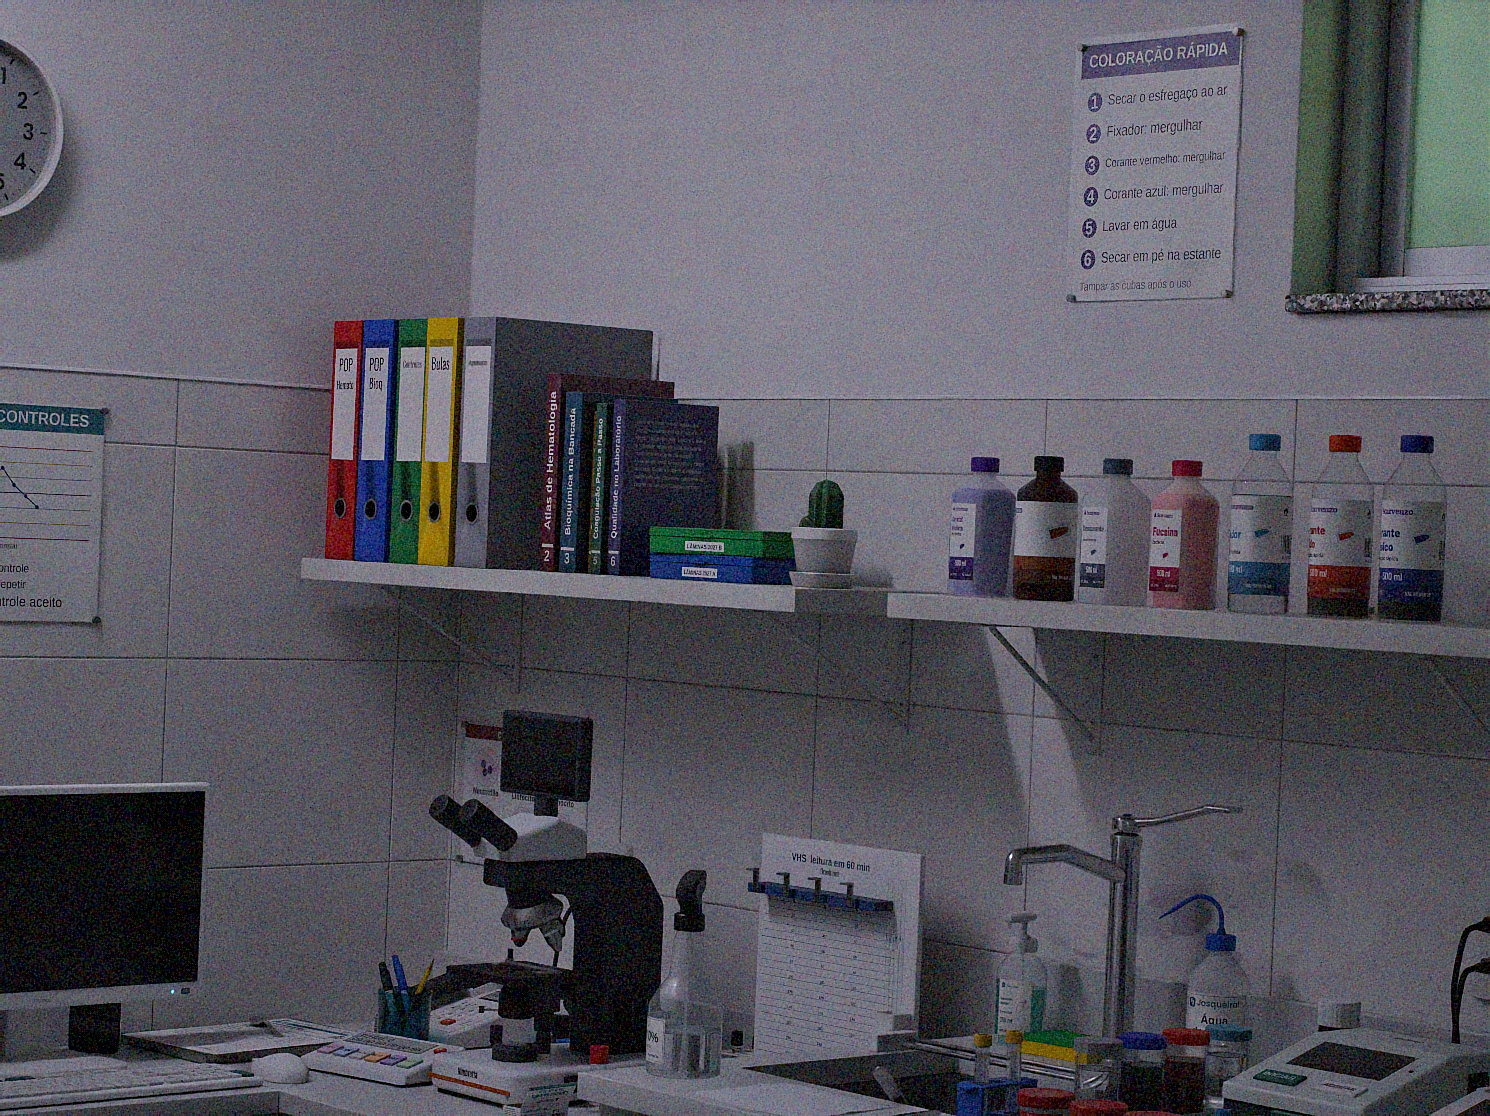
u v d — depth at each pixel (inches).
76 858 180.97
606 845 194.70
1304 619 145.46
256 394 196.47
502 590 183.30
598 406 182.30
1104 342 167.76
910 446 177.65
